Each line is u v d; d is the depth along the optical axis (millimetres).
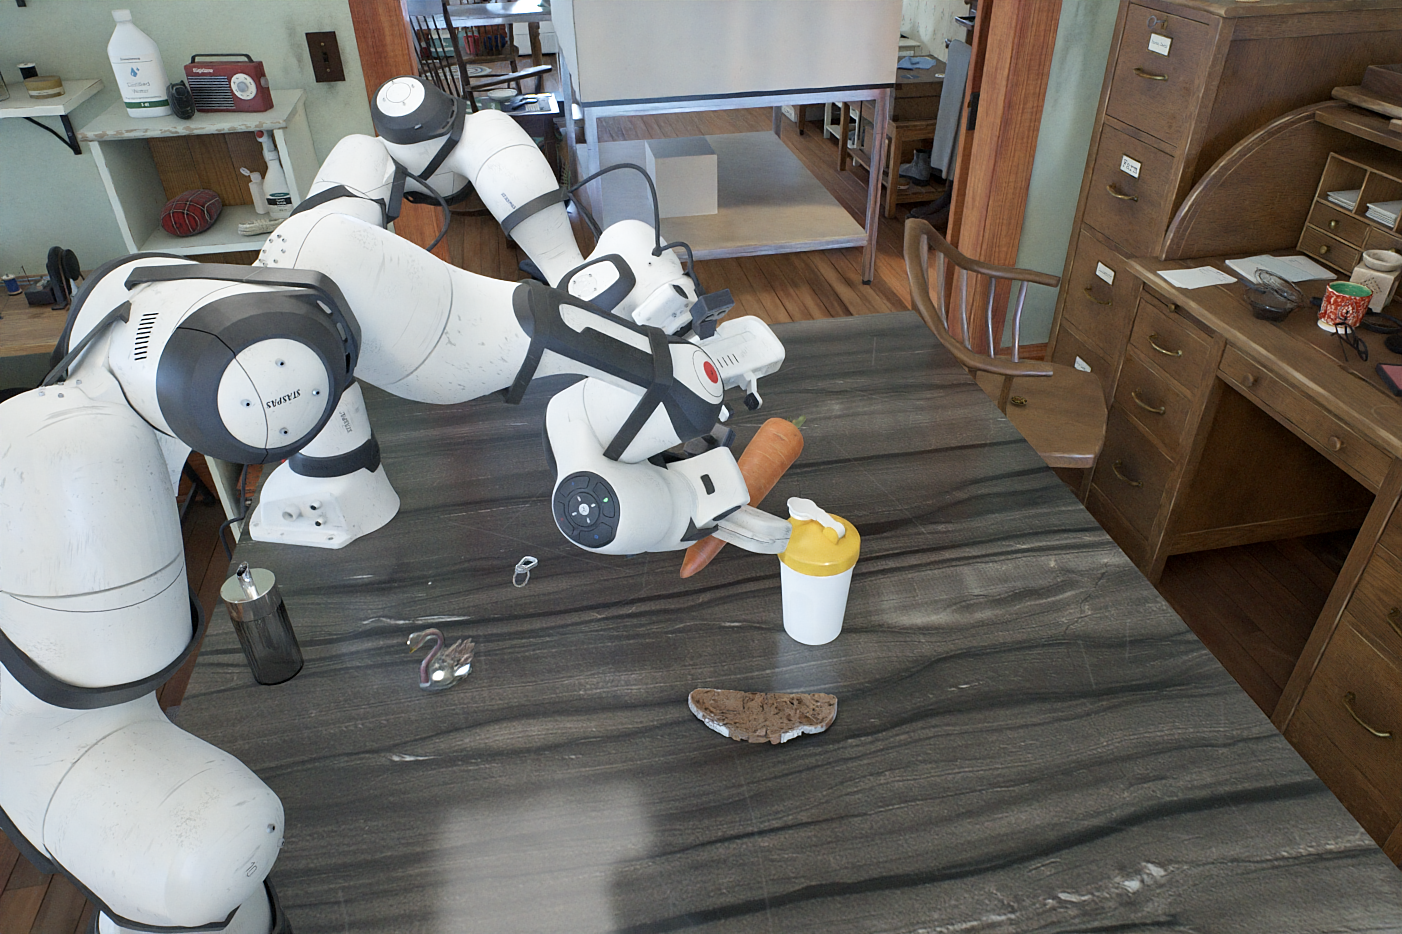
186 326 547
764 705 1154
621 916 949
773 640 1262
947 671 1212
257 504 1535
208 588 2546
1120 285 2625
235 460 570
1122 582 1345
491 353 732
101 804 619
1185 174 2330
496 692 1195
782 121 6320
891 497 1521
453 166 1398
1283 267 2285
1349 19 2196
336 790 1078
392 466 1619
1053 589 1335
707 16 3378
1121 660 1222
